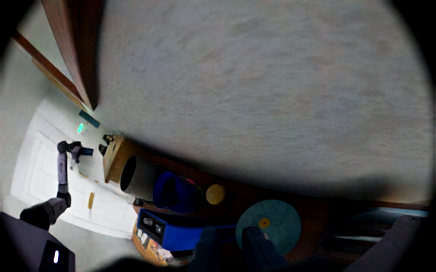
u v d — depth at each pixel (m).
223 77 0.069
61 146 0.315
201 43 0.051
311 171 0.135
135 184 0.366
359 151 0.057
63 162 0.327
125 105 0.179
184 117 0.139
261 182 0.322
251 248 0.053
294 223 0.173
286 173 0.180
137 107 0.166
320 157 0.097
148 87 0.106
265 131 0.103
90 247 0.677
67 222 0.683
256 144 0.132
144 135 0.360
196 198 0.287
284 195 0.233
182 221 0.180
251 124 0.103
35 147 0.442
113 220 1.375
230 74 0.065
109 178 0.484
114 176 0.513
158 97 0.118
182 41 0.052
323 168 0.113
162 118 0.168
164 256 0.201
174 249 0.107
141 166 0.403
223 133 0.139
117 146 0.562
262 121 0.093
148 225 0.153
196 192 0.294
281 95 0.063
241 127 0.114
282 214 0.206
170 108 0.132
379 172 0.051
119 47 0.061
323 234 0.128
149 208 0.448
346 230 0.067
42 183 0.492
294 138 0.093
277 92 0.063
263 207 0.229
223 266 0.200
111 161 0.518
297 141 0.094
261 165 0.189
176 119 0.153
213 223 0.229
